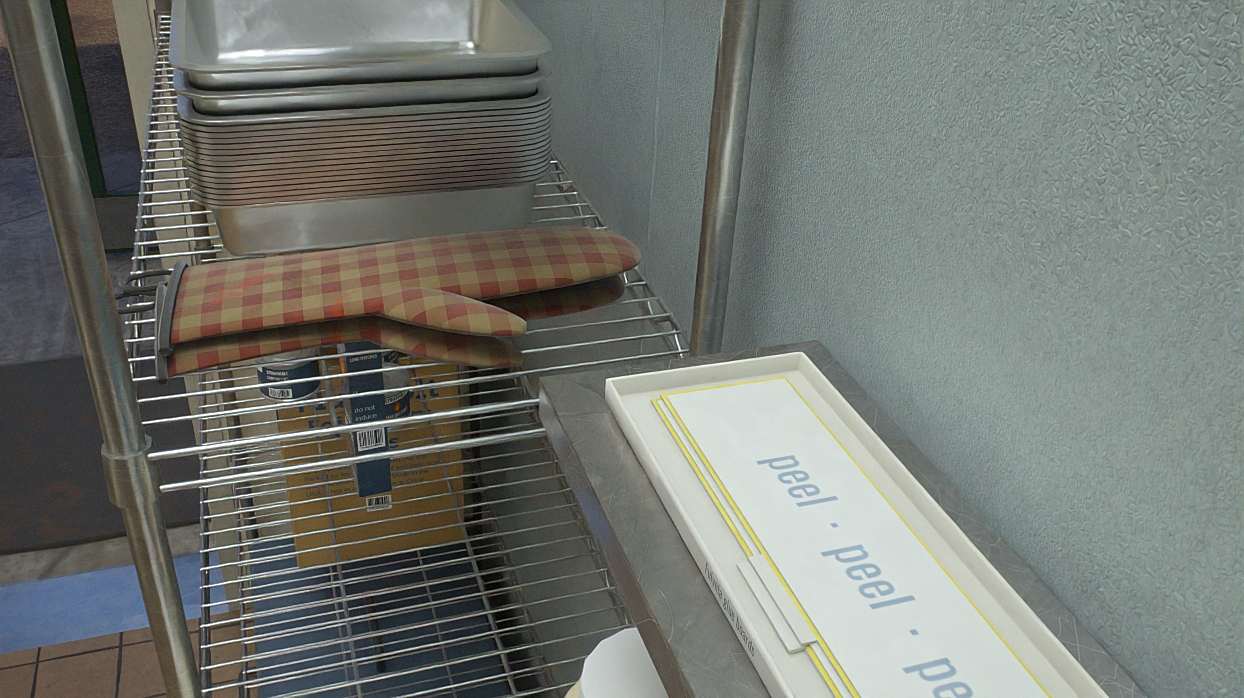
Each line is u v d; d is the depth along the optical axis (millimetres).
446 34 1155
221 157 904
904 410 659
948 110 579
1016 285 544
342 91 907
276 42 1104
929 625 509
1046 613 533
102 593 2415
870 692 472
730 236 791
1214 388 435
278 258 904
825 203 719
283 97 907
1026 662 501
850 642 497
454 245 901
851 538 559
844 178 692
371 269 867
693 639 507
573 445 632
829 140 704
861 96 660
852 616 511
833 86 690
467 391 2309
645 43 1004
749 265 846
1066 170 500
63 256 648
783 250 787
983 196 560
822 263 734
